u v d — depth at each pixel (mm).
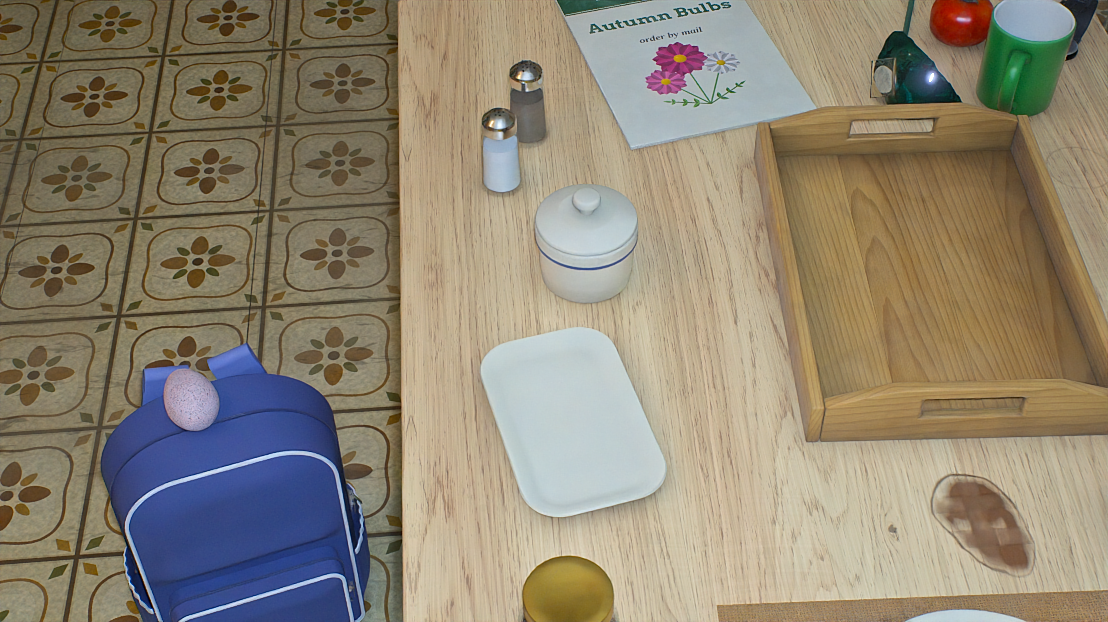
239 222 2501
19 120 2695
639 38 1586
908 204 1393
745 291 1330
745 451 1204
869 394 1171
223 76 2780
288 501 1713
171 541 1693
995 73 1468
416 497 1176
